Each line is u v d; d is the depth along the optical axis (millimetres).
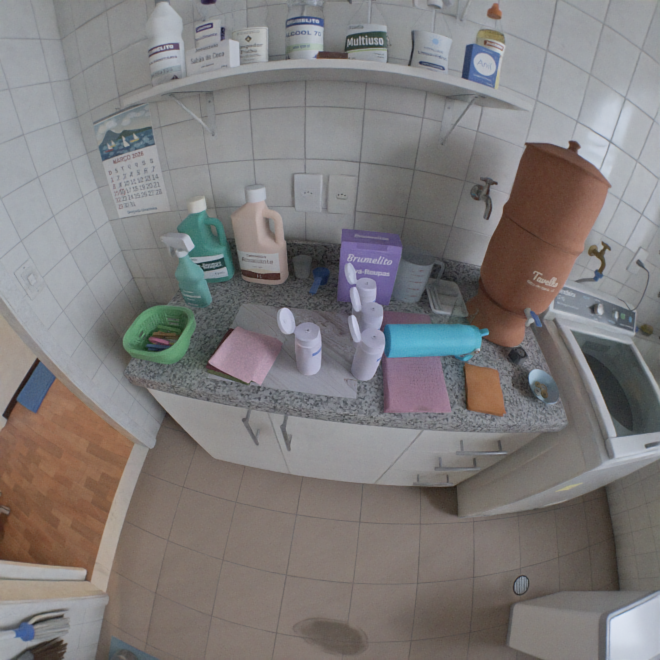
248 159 641
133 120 508
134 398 1129
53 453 1112
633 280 630
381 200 701
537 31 218
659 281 572
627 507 775
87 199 657
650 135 254
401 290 797
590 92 273
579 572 718
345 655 650
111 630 550
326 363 606
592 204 312
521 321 592
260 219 651
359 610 805
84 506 959
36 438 1144
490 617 695
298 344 513
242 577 889
